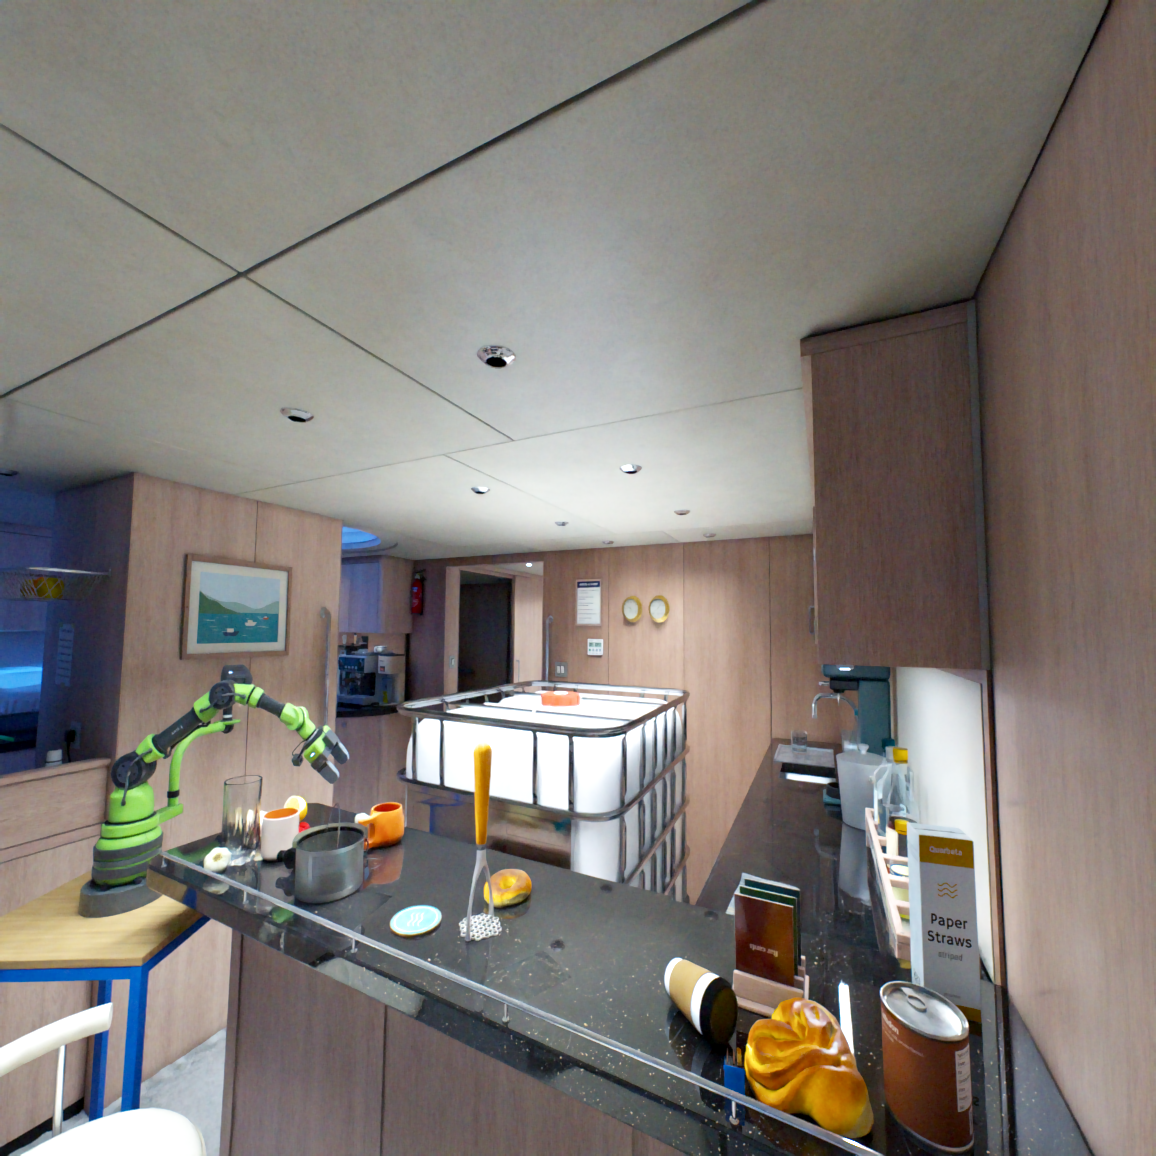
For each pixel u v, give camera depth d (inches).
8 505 102.49
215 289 34.94
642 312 36.76
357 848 41.69
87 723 80.00
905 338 36.00
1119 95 18.23
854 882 51.56
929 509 34.72
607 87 21.42
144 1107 73.52
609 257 31.29
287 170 25.50
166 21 19.39
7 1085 65.72
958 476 34.08
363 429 59.46
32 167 25.76
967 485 33.82
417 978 31.30
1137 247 17.38
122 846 51.36
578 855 66.19
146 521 78.83
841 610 36.84
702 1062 25.45
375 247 30.64
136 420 57.64
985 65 20.46
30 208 28.32
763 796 78.32
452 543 141.52
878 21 18.99
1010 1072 25.20
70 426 59.88
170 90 21.86
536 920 37.80
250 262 32.04
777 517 103.38
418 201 27.27
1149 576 17.05
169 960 80.38
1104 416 19.47
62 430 61.21
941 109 22.15
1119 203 18.35
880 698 72.79
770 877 52.57
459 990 30.32
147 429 60.29
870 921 44.65
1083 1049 22.22
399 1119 41.06
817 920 44.76
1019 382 27.36
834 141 23.59
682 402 51.39
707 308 36.15
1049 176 23.63
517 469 74.16
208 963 85.35
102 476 80.41
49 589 76.23
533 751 68.94
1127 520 18.17
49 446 66.98
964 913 28.82
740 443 62.47
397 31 19.48
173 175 25.95
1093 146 19.97
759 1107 21.86
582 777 66.94
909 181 25.65
